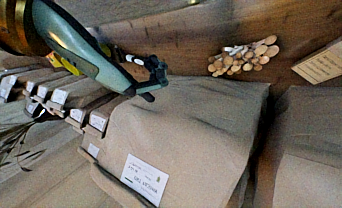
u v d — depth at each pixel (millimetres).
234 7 239
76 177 791
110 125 333
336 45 199
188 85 343
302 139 178
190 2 384
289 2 208
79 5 1375
